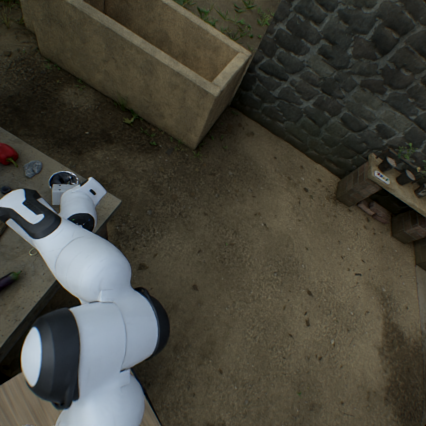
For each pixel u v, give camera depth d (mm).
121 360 326
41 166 1008
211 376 1582
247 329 1813
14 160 961
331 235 2604
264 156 2801
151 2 2335
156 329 383
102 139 2116
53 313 307
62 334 282
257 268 2086
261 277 2060
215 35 2336
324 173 3071
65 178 982
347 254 2561
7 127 1855
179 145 2406
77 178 1042
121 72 2072
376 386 1974
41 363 264
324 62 2247
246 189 2459
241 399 1581
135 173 2081
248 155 2703
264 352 1777
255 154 2754
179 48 2572
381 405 1915
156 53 1849
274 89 2621
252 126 2971
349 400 1834
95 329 310
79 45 2033
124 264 395
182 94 1994
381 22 1878
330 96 2451
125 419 302
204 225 2092
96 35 1896
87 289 354
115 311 347
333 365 1921
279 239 2318
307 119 2737
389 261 2757
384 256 2764
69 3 1779
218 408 1510
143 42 1854
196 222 2077
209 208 2190
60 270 386
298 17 2073
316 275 2282
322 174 3049
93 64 2127
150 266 1770
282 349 1834
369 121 2468
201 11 3814
